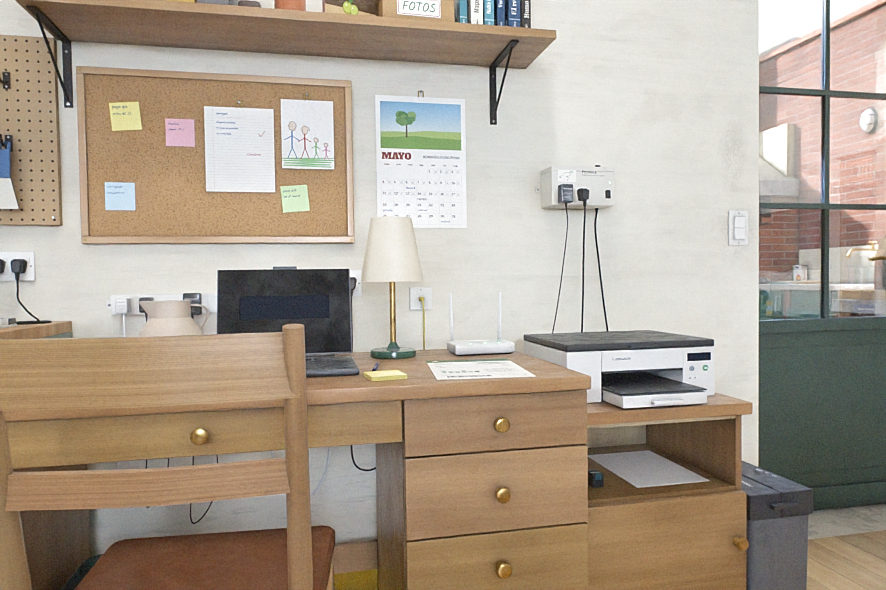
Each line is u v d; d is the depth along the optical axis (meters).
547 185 1.903
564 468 1.305
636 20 2.017
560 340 1.636
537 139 1.956
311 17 1.557
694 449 1.734
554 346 1.604
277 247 1.796
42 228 1.666
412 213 1.873
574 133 1.982
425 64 1.874
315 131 1.794
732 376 2.129
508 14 1.726
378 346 1.867
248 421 1.166
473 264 1.923
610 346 1.554
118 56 1.694
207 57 1.742
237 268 1.775
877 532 2.264
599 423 1.439
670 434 1.849
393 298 1.653
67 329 1.640
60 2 1.438
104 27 1.580
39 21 1.491
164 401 0.742
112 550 1.144
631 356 1.568
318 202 1.804
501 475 1.276
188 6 1.496
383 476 1.604
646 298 2.052
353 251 1.843
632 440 1.975
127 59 1.698
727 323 2.119
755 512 1.634
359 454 1.863
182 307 1.400
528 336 1.797
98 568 1.073
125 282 1.713
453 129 1.894
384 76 1.848
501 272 1.943
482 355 1.660
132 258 1.715
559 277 1.984
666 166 2.054
